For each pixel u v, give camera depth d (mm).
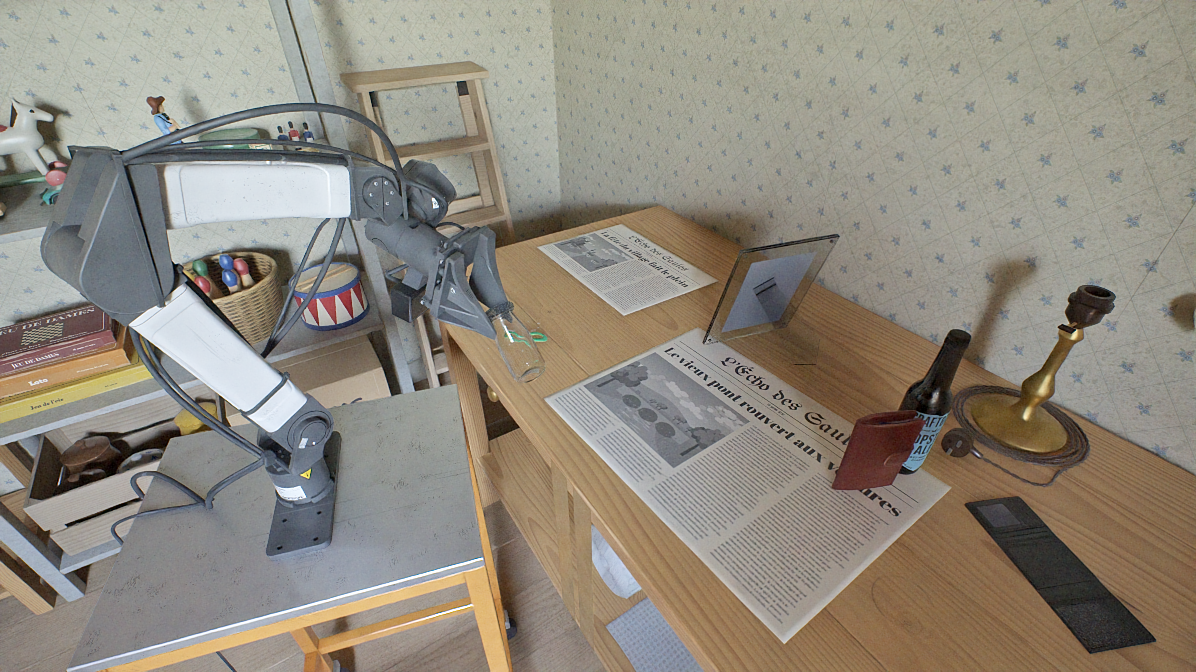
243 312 1406
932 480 769
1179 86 680
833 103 1072
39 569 1381
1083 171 785
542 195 2116
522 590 1486
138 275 457
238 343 565
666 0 1352
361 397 1686
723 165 1372
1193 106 676
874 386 934
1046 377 791
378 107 1656
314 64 1174
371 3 1518
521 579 1512
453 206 1849
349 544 664
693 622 609
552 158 2061
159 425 1710
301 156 535
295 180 556
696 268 1265
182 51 1357
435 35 1643
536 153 2015
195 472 758
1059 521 713
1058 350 768
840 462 796
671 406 895
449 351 1351
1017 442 813
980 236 927
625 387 936
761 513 725
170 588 620
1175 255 733
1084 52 743
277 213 553
